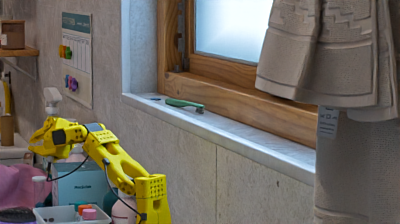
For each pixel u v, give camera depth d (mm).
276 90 964
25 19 3313
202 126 1607
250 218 1415
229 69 1826
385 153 935
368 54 903
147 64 2109
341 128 1008
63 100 2717
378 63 901
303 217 1241
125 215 1925
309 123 1397
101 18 2261
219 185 1537
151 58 2111
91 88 2363
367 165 999
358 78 914
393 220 931
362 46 908
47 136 1628
